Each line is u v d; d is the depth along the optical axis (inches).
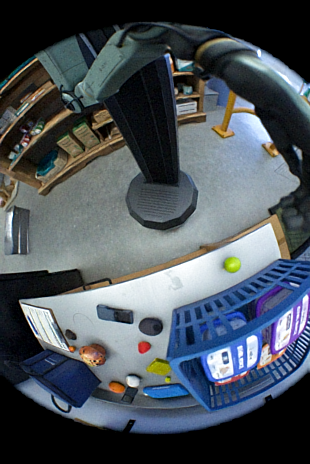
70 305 12.66
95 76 3.85
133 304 11.43
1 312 11.39
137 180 40.27
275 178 40.60
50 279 33.37
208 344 4.39
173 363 4.09
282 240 31.77
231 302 9.61
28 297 22.19
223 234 42.81
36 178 52.94
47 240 57.21
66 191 58.82
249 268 9.94
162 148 22.10
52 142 46.99
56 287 34.17
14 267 63.45
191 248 44.27
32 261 58.47
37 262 57.30
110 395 7.60
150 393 7.32
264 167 42.25
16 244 51.28
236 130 46.99
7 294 16.08
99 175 55.83
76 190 57.34
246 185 43.23
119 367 10.24
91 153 52.75
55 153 48.79
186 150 49.87
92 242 51.45
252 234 10.33
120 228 49.97
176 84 36.50
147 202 38.52
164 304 10.94
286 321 3.91
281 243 31.74
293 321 3.67
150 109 13.10
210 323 6.26
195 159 48.55
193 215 45.71
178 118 47.44
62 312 12.77
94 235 51.71
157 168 30.07
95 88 5.17
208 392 5.10
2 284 15.93
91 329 11.75
